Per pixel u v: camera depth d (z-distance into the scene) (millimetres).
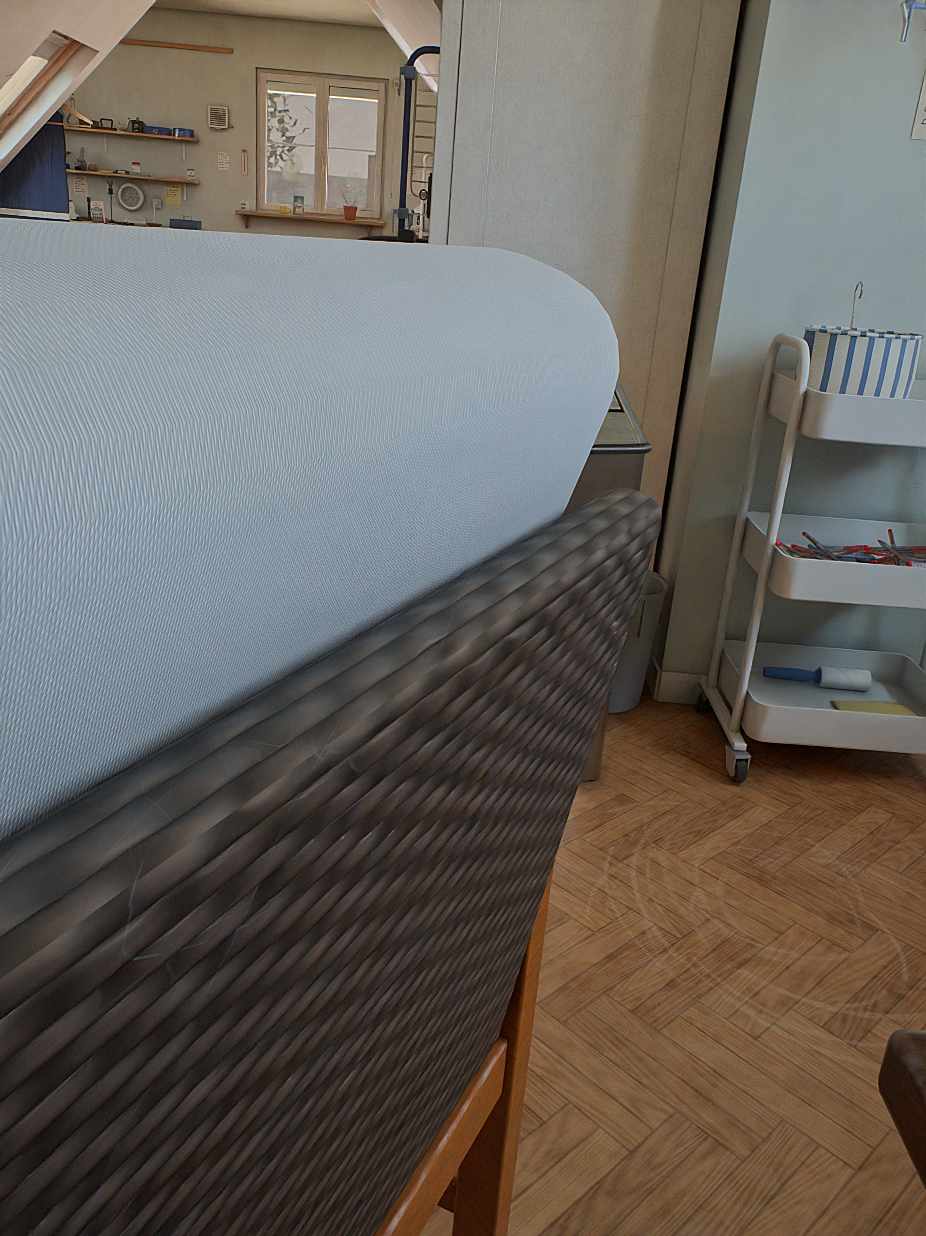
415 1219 669
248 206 9571
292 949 314
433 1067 584
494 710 419
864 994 1382
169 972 246
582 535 499
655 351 2135
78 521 213
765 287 1919
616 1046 1256
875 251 1893
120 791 246
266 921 287
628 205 2039
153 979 240
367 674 325
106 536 222
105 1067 235
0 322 208
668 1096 1189
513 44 1944
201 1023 274
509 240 2067
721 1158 1115
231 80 9205
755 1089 1210
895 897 1599
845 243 1889
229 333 265
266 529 279
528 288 455
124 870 225
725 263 1921
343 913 344
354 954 372
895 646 2169
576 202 2039
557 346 453
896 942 1493
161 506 235
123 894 222
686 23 1927
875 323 1938
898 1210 1074
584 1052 1243
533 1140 1117
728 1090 1205
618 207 2041
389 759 328
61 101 7081
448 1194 878
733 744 1884
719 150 2049
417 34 4855
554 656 477
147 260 268
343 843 319
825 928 1511
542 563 452
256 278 296
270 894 283
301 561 308
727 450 2028
